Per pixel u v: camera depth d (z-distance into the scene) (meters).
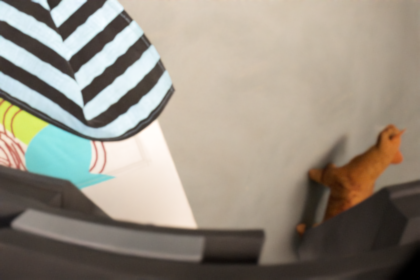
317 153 0.969
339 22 1.043
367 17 1.041
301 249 0.124
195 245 0.058
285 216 0.934
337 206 0.741
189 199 0.964
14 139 0.314
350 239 0.078
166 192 0.303
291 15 1.053
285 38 1.041
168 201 0.301
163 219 0.298
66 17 0.332
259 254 0.057
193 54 1.043
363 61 1.015
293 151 0.976
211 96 1.019
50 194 0.089
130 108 0.316
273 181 0.961
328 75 1.014
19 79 0.316
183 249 0.057
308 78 1.015
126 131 0.310
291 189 0.952
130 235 0.063
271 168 0.970
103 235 0.063
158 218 0.298
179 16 1.064
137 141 0.312
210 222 0.946
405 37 1.020
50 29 0.323
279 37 1.042
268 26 1.050
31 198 0.085
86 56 0.325
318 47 1.031
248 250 0.058
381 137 0.708
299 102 1.003
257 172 0.970
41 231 0.063
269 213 0.940
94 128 0.296
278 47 1.037
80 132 0.306
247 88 1.019
